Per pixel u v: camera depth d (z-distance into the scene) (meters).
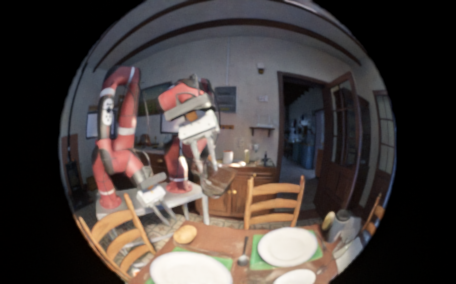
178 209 1.708
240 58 1.779
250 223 0.872
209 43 1.819
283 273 0.242
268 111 1.812
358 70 1.025
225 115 1.920
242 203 1.663
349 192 0.952
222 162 1.755
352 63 1.119
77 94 0.791
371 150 1.155
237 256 0.375
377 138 0.924
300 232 0.443
